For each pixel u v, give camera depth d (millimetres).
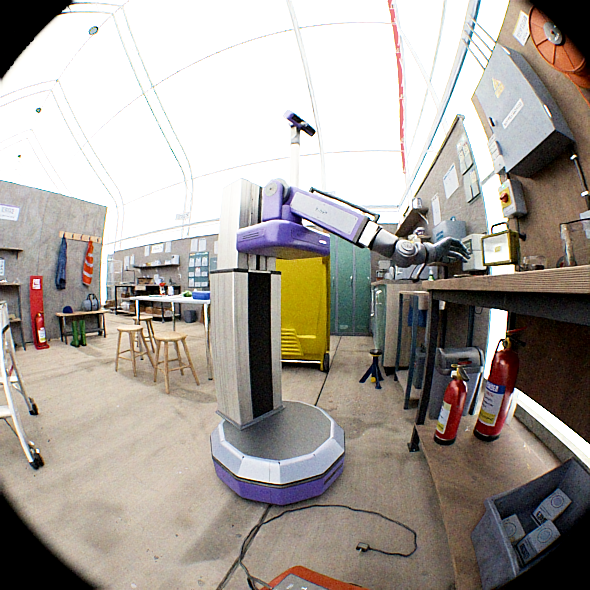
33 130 2581
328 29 2344
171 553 266
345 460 905
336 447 758
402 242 617
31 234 1486
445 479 504
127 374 1672
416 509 510
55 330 1976
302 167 4924
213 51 2764
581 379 290
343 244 3909
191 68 3059
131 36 1721
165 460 765
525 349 698
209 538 392
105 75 2459
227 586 195
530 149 428
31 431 396
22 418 414
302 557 359
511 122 475
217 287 897
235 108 4064
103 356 1974
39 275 1708
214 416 1280
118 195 6320
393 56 2610
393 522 474
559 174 381
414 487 638
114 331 3287
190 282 5201
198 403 1423
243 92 3721
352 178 4680
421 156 2223
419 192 2448
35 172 4446
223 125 4446
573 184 317
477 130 1301
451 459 600
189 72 3140
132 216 6462
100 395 1163
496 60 337
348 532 464
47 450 382
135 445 797
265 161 4906
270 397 974
